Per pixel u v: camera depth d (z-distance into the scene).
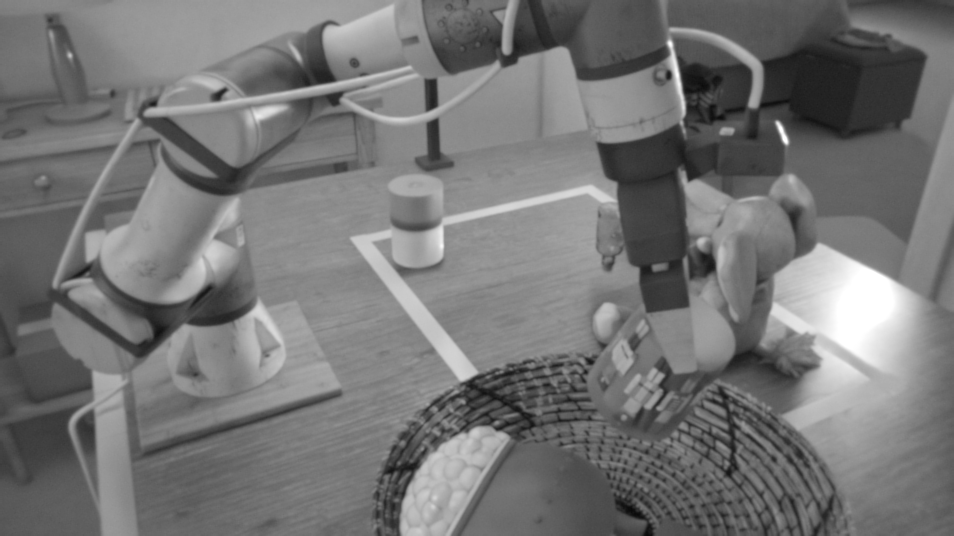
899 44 3.646
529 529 0.484
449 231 1.201
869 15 6.588
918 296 1.019
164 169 0.573
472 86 0.484
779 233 0.809
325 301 1.016
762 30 3.872
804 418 0.801
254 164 0.559
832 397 0.831
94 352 0.664
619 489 0.706
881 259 2.383
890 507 0.692
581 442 0.760
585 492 0.508
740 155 0.469
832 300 1.011
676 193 0.471
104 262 0.632
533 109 2.250
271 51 0.596
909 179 3.300
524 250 1.143
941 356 0.898
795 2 3.908
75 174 1.477
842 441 0.770
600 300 1.014
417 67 0.482
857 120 3.702
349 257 1.126
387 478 0.650
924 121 4.005
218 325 0.800
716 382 0.760
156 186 0.593
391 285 1.052
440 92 2.094
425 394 0.841
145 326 0.655
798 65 3.885
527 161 1.470
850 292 1.029
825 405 0.820
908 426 0.789
